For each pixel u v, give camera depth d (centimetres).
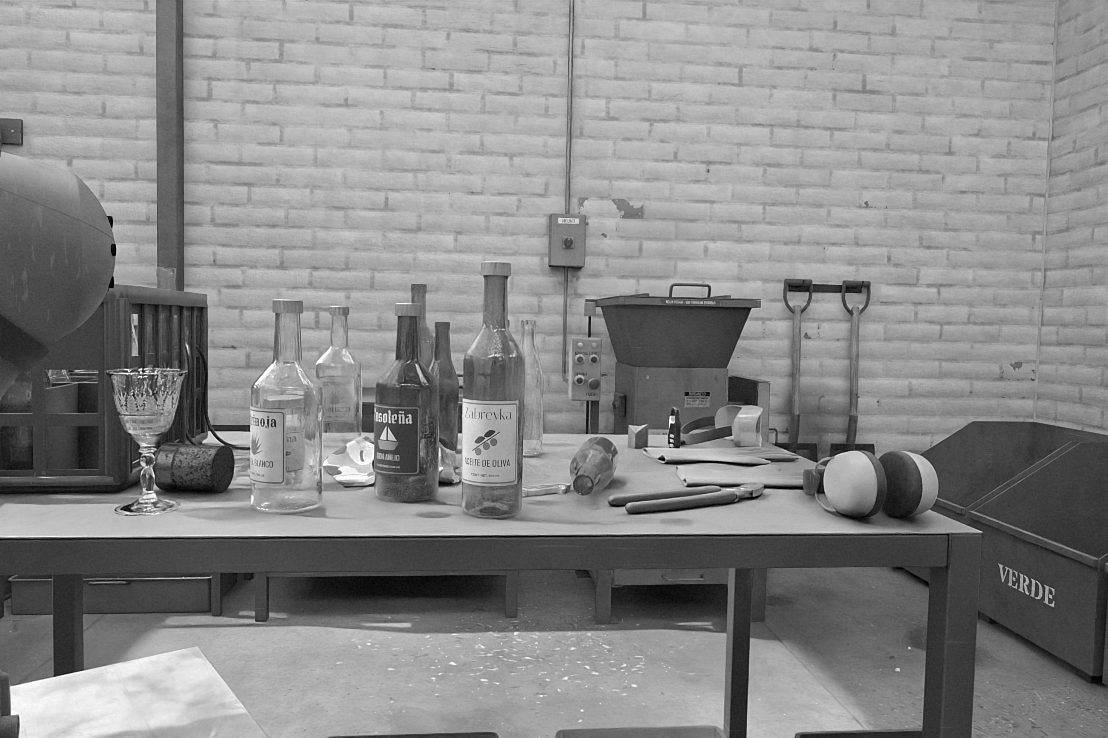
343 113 333.5
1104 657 236.1
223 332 333.7
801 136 353.0
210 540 84.7
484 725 211.8
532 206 343.3
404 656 254.0
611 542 89.0
